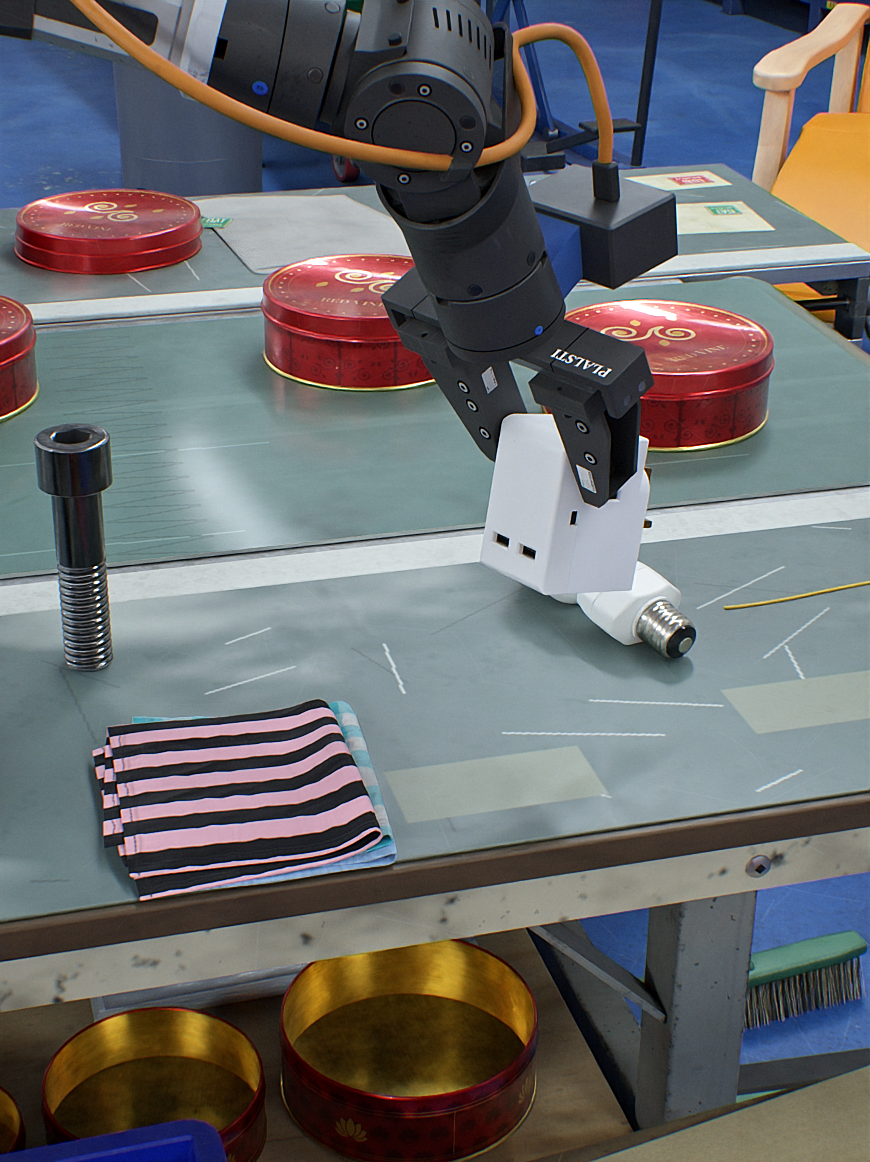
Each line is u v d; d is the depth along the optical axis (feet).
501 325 2.840
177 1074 5.160
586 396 2.834
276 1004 5.448
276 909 3.019
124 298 5.537
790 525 4.207
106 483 3.440
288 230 6.124
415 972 5.433
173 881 2.986
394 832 3.132
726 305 5.589
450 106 2.560
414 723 3.440
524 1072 4.954
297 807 3.117
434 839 3.116
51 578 4.000
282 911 3.024
